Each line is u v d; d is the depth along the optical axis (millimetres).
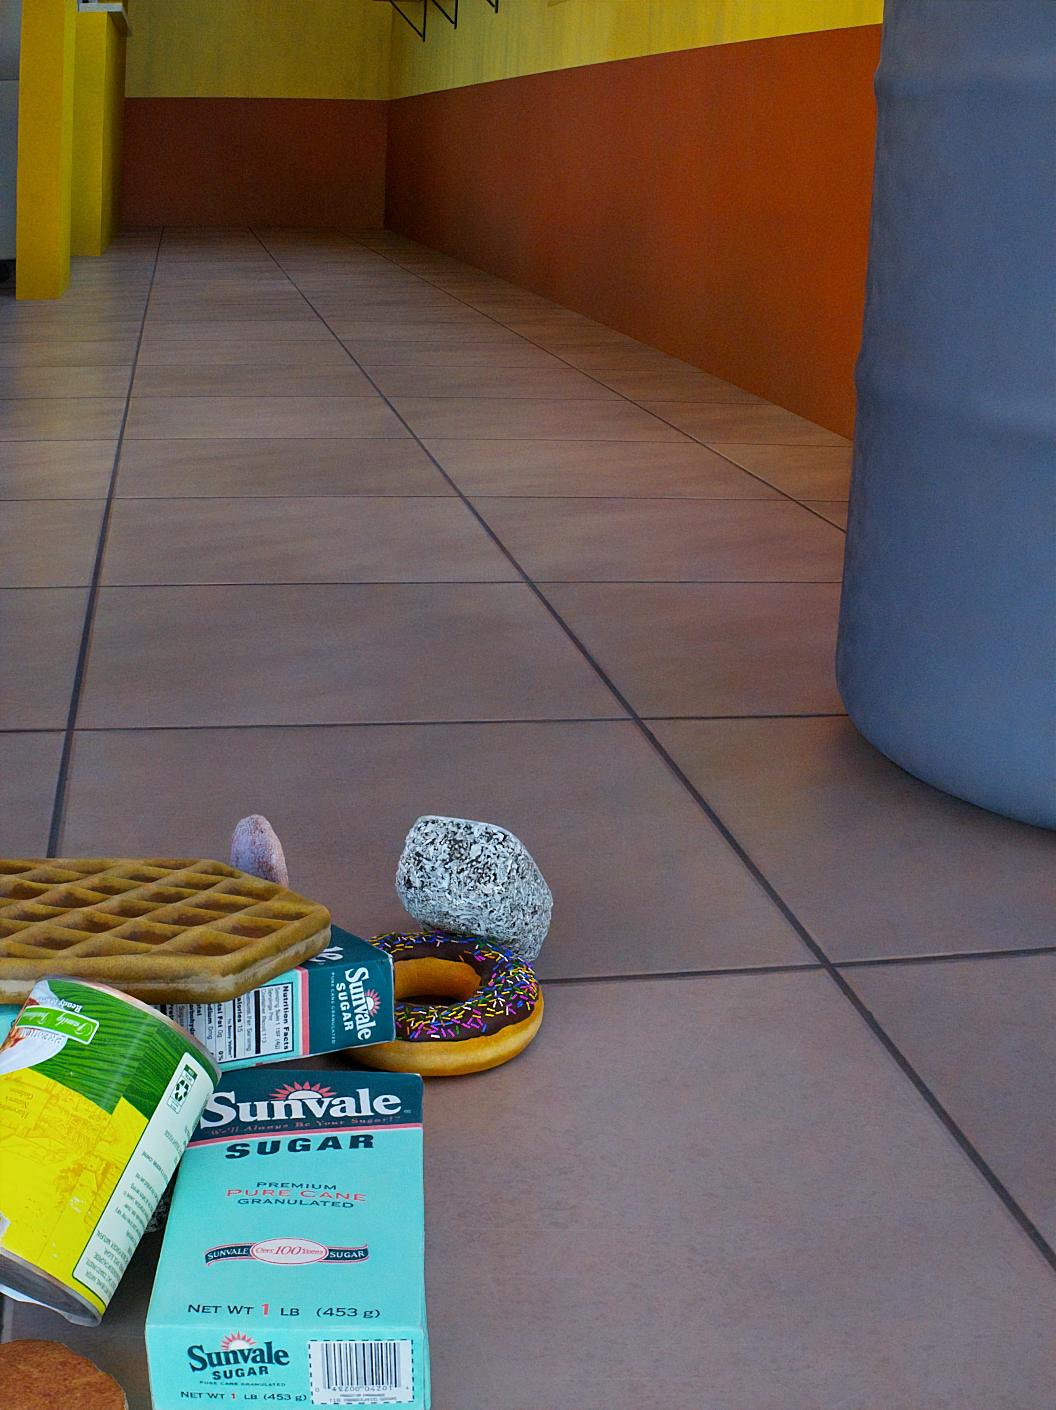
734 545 1833
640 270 3690
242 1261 561
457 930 844
